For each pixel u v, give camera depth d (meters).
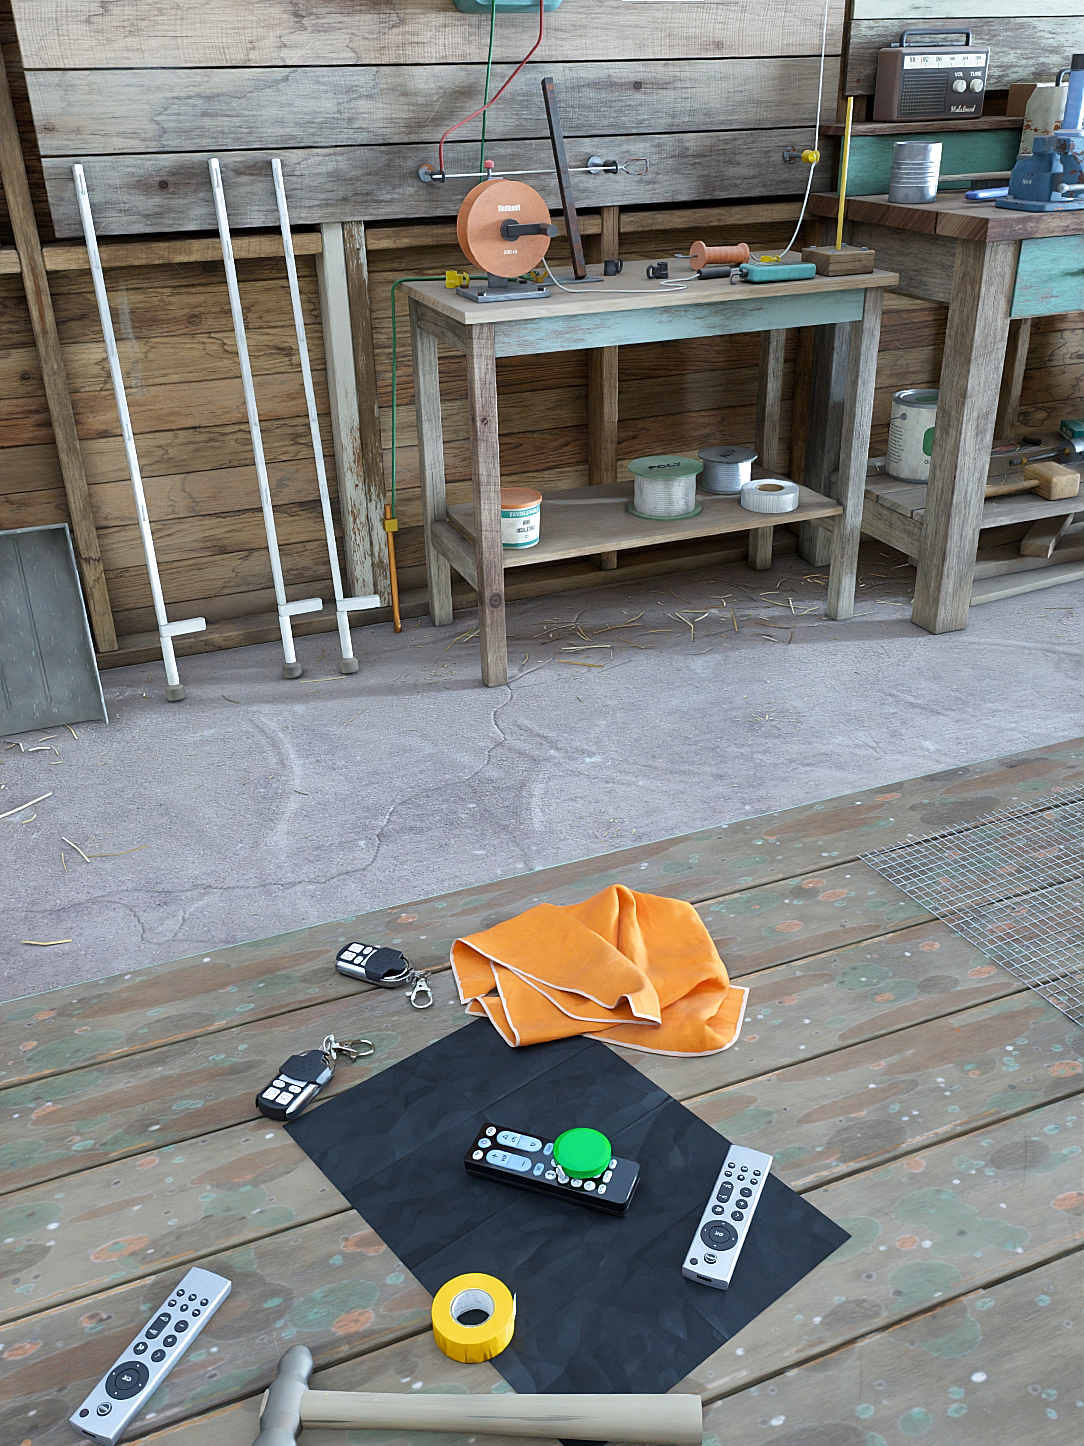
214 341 2.738
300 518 2.975
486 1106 1.200
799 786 2.349
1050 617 3.032
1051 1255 1.046
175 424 2.778
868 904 1.478
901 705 2.636
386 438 2.975
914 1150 1.149
